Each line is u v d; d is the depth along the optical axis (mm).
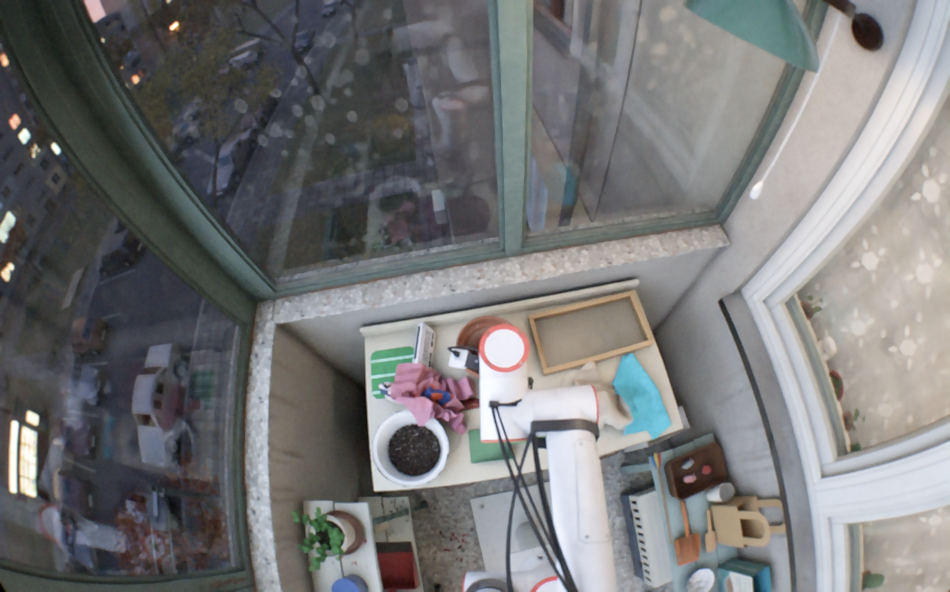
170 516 490
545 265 945
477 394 971
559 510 394
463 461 872
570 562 328
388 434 892
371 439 915
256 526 605
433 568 1282
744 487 888
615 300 1074
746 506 838
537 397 523
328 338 1122
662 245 953
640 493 1250
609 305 1085
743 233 892
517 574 595
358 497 1188
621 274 1060
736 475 948
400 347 1062
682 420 1309
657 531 1083
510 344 552
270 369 837
